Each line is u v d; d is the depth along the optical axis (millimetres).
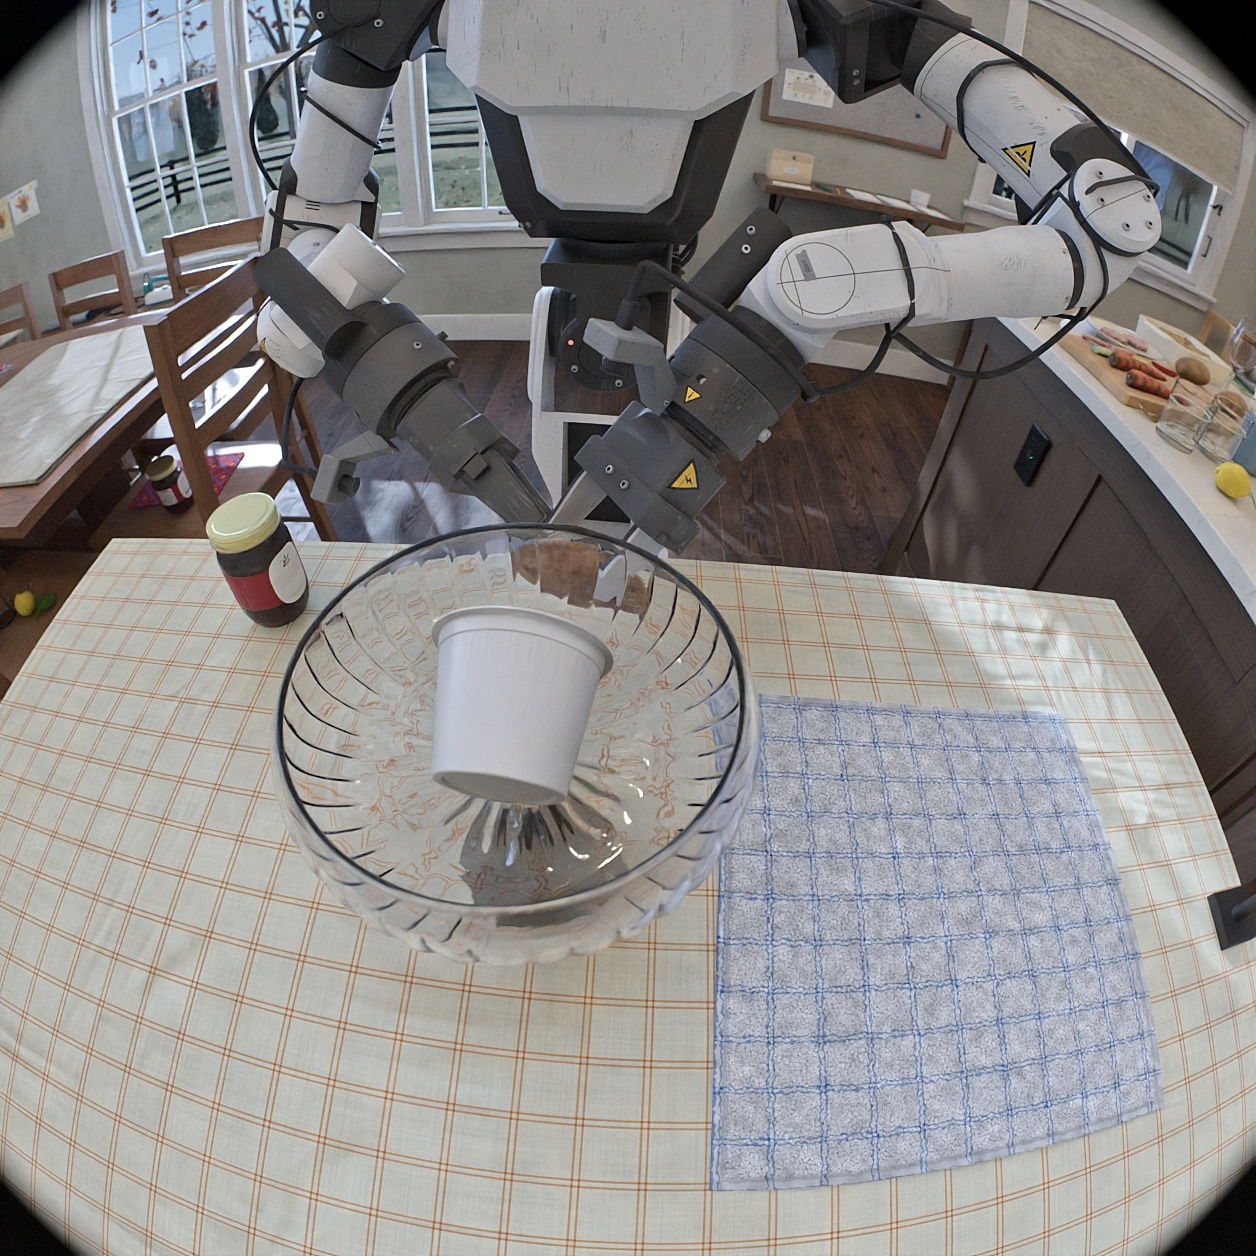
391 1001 378
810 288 346
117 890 400
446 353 427
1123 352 925
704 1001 391
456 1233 273
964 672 598
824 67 399
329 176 506
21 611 970
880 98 1905
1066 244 331
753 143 2149
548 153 433
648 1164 314
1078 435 911
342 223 553
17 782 448
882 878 449
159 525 1200
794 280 345
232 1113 304
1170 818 475
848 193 2085
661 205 476
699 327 395
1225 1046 310
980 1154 298
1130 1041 335
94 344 1241
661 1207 293
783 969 402
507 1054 360
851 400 2642
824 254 338
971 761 521
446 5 352
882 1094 337
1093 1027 349
